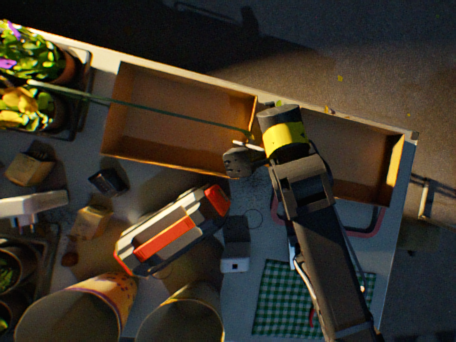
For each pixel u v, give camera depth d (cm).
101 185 56.1
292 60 139.2
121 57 61.3
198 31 128.7
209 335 61.2
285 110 34.5
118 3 120.8
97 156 61.1
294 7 138.4
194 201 51.2
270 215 70.4
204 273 67.3
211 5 129.5
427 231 147.9
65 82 54.7
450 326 167.3
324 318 28.4
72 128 55.9
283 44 137.9
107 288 52.8
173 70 63.9
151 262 50.5
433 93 158.3
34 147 58.3
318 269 29.0
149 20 123.9
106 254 62.2
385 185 73.9
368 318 28.7
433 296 163.8
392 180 70.7
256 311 70.1
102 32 119.9
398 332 159.4
